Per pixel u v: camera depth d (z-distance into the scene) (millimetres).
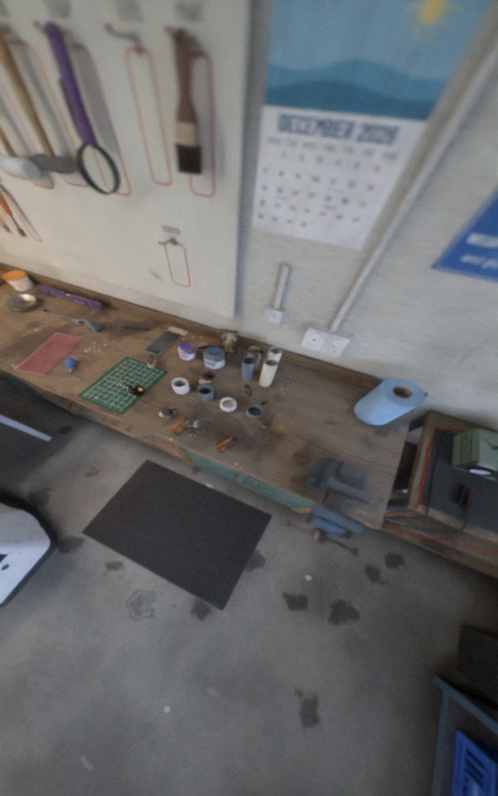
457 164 479
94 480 1681
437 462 956
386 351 926
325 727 1102
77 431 1881
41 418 1936
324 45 424
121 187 758
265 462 904
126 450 1806
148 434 1696
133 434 1701
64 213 936
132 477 1694
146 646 1234
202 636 1259
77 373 1116
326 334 920
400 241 620
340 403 1058
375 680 1187
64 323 1302
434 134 457
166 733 1082
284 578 1402
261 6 418
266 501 1631
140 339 1248
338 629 1286
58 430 1882
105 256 1048
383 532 1545
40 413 1961
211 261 857
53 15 503
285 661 1216
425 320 767
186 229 791
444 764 996
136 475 1703
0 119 728
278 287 851
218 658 1216
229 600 1341
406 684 1182
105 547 1465
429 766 1050
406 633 1284
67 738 1068
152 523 1539
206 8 423
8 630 1254
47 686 1151
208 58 470
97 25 490
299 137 531
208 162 613
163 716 1109
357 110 469
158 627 1274
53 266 1319
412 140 473
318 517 700
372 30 395
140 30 474
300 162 565
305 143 535
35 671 1177
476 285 636
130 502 1604
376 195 561
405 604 1350
